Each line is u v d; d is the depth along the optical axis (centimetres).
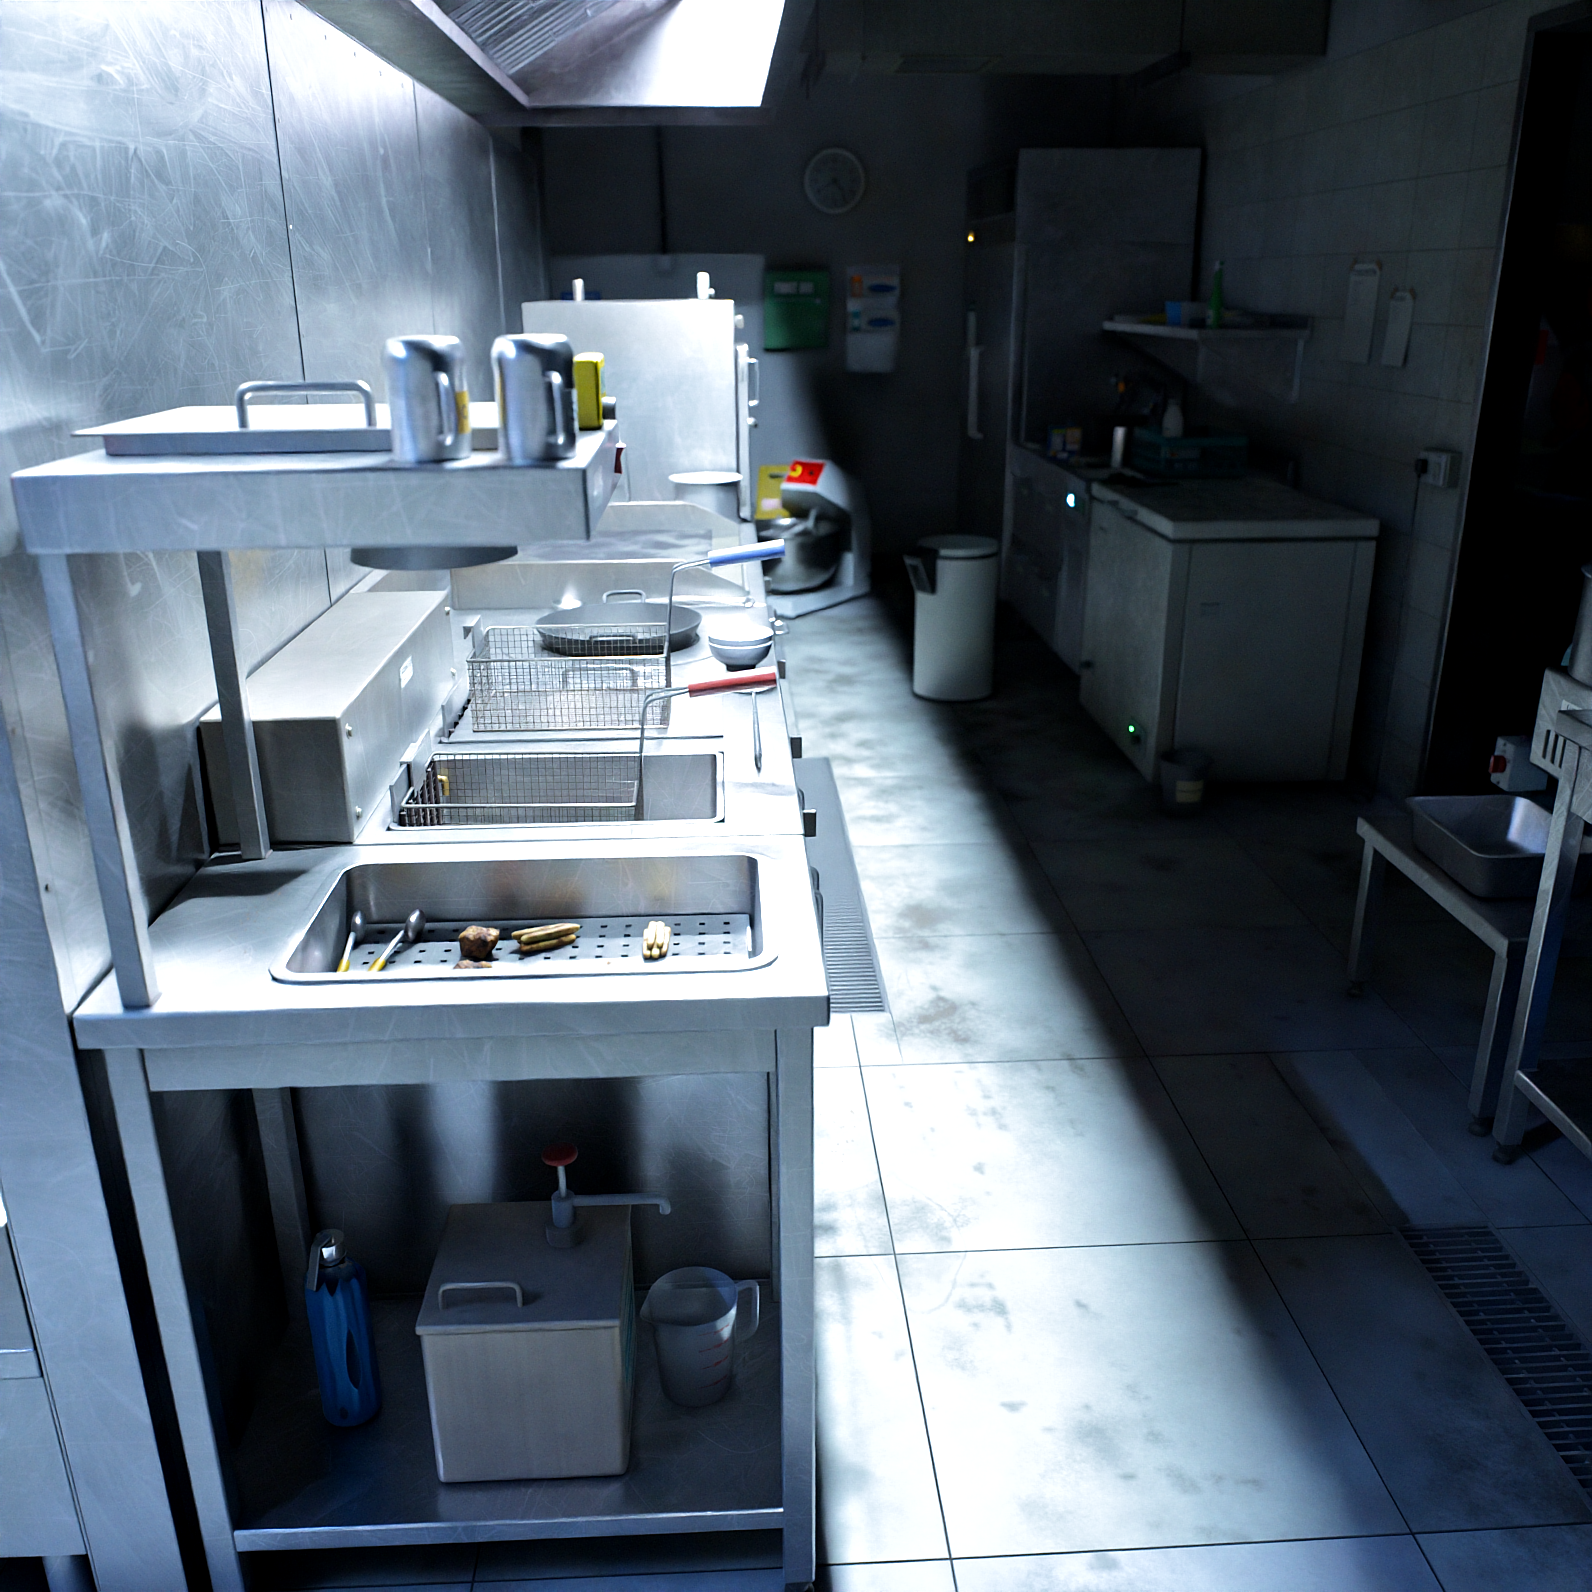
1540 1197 246.6
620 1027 140.6
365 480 121.6
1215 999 316.0
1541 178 357.9
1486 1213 242.5
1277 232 511.5
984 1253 233.9
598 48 449.6
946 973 329.0
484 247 398.6
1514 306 368.4
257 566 197.5
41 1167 142.5
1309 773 437.1
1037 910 361.5
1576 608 664.2
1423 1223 240.2
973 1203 246.7
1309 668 425.4
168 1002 139.7
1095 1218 242.4
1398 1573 174.7
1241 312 544.1
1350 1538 180.0
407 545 123.9
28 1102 139.9
